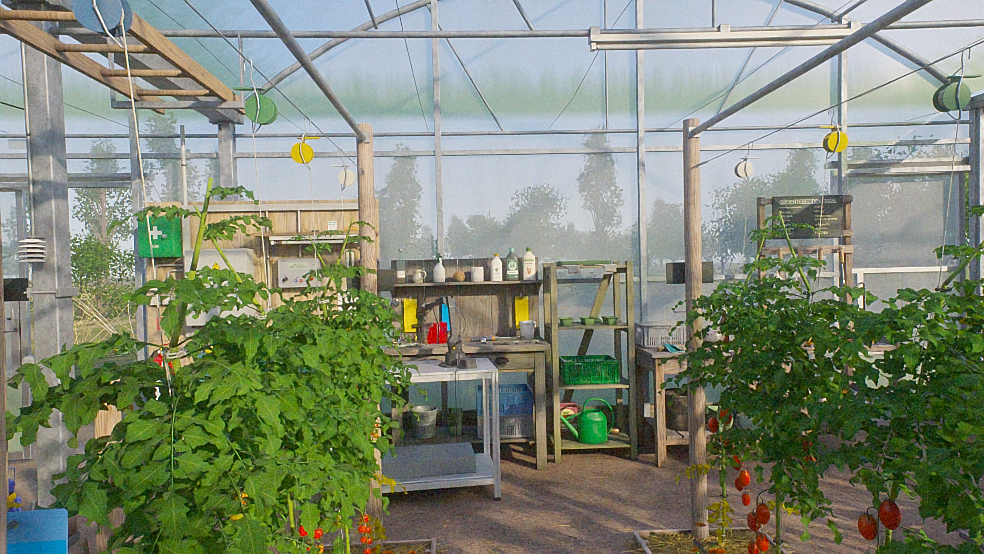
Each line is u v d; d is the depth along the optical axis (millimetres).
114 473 794
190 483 878
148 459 812
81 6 817
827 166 4958
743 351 2436
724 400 2369
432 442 4177
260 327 916
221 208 4513
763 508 2163
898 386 1455
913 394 1539
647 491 3718
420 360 4089
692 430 2971
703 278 3027
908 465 1431
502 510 3474
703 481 2962
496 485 3608
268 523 1406
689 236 2951
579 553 2946
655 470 4087
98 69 2362
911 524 3239
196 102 2664
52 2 2609
